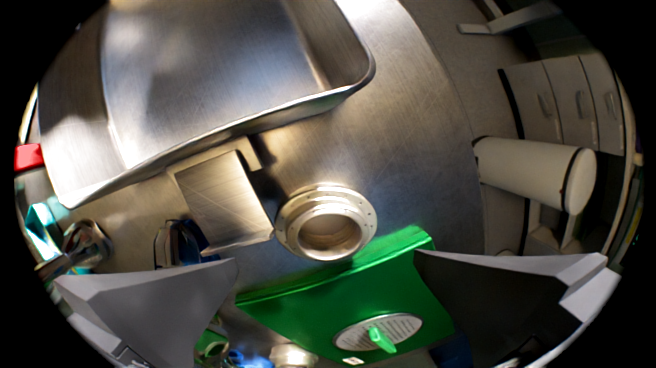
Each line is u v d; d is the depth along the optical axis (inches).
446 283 2.75
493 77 40.48
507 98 42.49
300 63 5.52
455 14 34.46
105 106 4.75
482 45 37.65
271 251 7.21
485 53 38.39
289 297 7.10
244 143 4.85
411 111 6.44
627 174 13.91
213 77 5.29
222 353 5.70
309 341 8.28
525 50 38.75
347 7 5.13
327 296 7.28
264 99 5.71
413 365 46.60
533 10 17.83
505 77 39.05
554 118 29.56
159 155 2.80
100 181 4.24
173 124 5.51
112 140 5.09
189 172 4.56
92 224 5.70
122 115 5.06
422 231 7.72
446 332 10.06
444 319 9.26
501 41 37.52
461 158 7.13
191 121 5.58
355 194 5.86
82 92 3.54
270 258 7.29
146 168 3.12
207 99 5.47
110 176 4.73
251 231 4.78
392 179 7.00
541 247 45.24
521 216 54.39
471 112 42.40
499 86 41.33
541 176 25.74
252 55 5.26
